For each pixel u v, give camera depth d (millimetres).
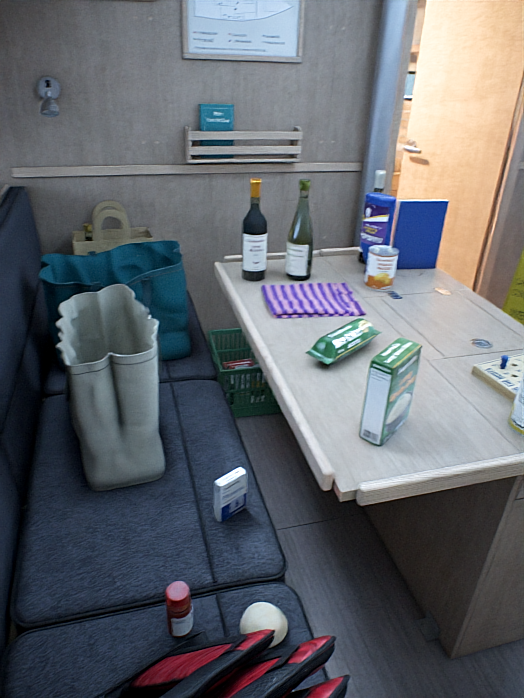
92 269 1680
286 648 532
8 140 1849
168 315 1634
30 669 856
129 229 1954
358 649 1373
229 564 1053
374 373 916
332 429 1013
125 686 773
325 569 1584
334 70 2025
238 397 2167
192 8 1801
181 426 1413
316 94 2050
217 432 1402
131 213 2083
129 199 2055
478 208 2586
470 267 2709
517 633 1387
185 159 2039
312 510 1786
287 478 1914
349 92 2079
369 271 1592
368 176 2166
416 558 1477
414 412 1069
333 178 2233
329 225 2332
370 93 2103
